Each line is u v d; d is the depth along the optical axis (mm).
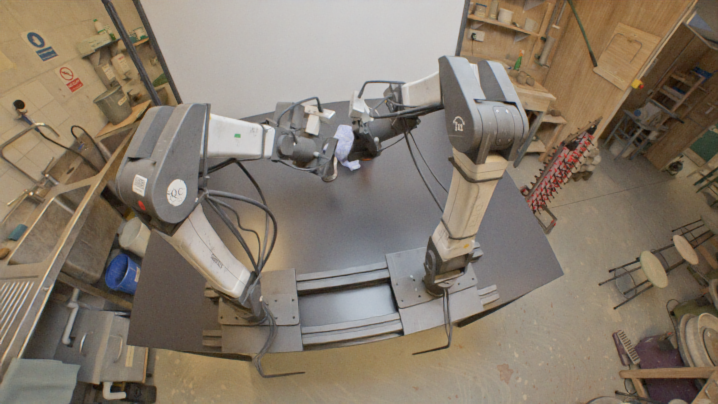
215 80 822
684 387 573
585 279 1394
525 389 985
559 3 1209
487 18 1352
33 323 361
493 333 1238
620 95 1126
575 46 1382
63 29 705
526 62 1757
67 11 696
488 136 232
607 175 2219
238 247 616
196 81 791
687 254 985
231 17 630
